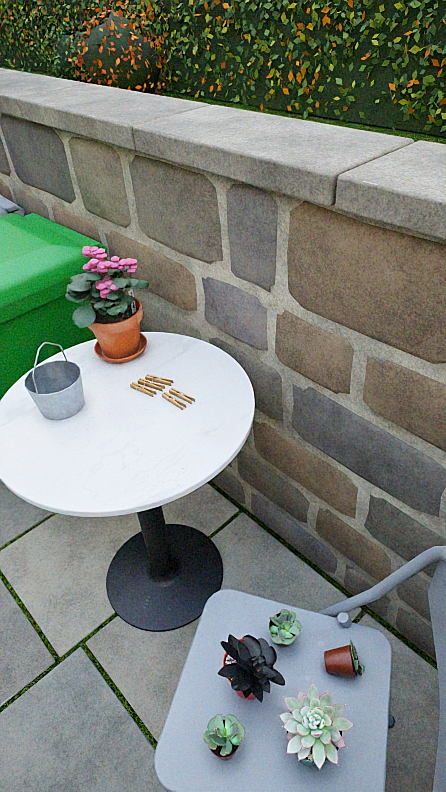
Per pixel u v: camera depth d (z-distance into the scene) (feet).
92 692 4.551
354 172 2.833
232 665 2.953
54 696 4.544
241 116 3.972
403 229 2.794
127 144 4.107
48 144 5.187
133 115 4.205
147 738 4.269
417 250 2.761
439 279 2.750
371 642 3.293
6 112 5.403
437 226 2.544
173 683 4.571
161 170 4.067
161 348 4.406
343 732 2.923
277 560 5.441
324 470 4.386
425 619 4.393
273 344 4.116
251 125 3.744
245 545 5.601
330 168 2.908
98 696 4.524
